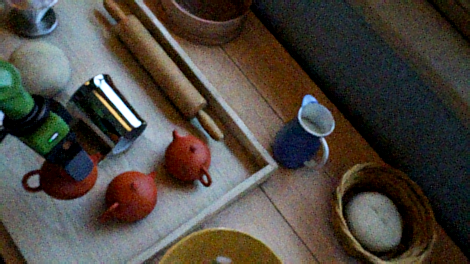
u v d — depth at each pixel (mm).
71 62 967
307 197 994
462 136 942
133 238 821
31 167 831
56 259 765
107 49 1011
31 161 836
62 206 813
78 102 833
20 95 622
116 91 861
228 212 922
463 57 943
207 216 851
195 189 904
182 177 874
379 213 952
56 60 887
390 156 1115
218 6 1209
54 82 879
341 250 954
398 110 1038
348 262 945
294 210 969
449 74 900
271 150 1029
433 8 1000
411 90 990
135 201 792
